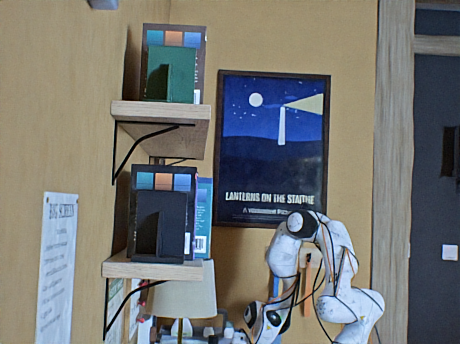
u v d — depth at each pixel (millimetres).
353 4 3369
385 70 3358
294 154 3300
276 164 3295
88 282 1131
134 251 1399
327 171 3285
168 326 3190
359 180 3307
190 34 1481
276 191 3286
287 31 3353
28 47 674
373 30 3362
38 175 741
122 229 1622
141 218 1382
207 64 3333
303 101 3327
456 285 4397
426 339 4369
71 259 947
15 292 667
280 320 2501
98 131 1165
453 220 4426
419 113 4472
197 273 1280
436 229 4420
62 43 835
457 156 4241
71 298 962
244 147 3298
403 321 3271
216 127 3290
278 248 2546
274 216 3277
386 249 3291
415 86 4484
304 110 3316
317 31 3356
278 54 3344
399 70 3355
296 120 3312
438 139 4462
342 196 3300
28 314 725
